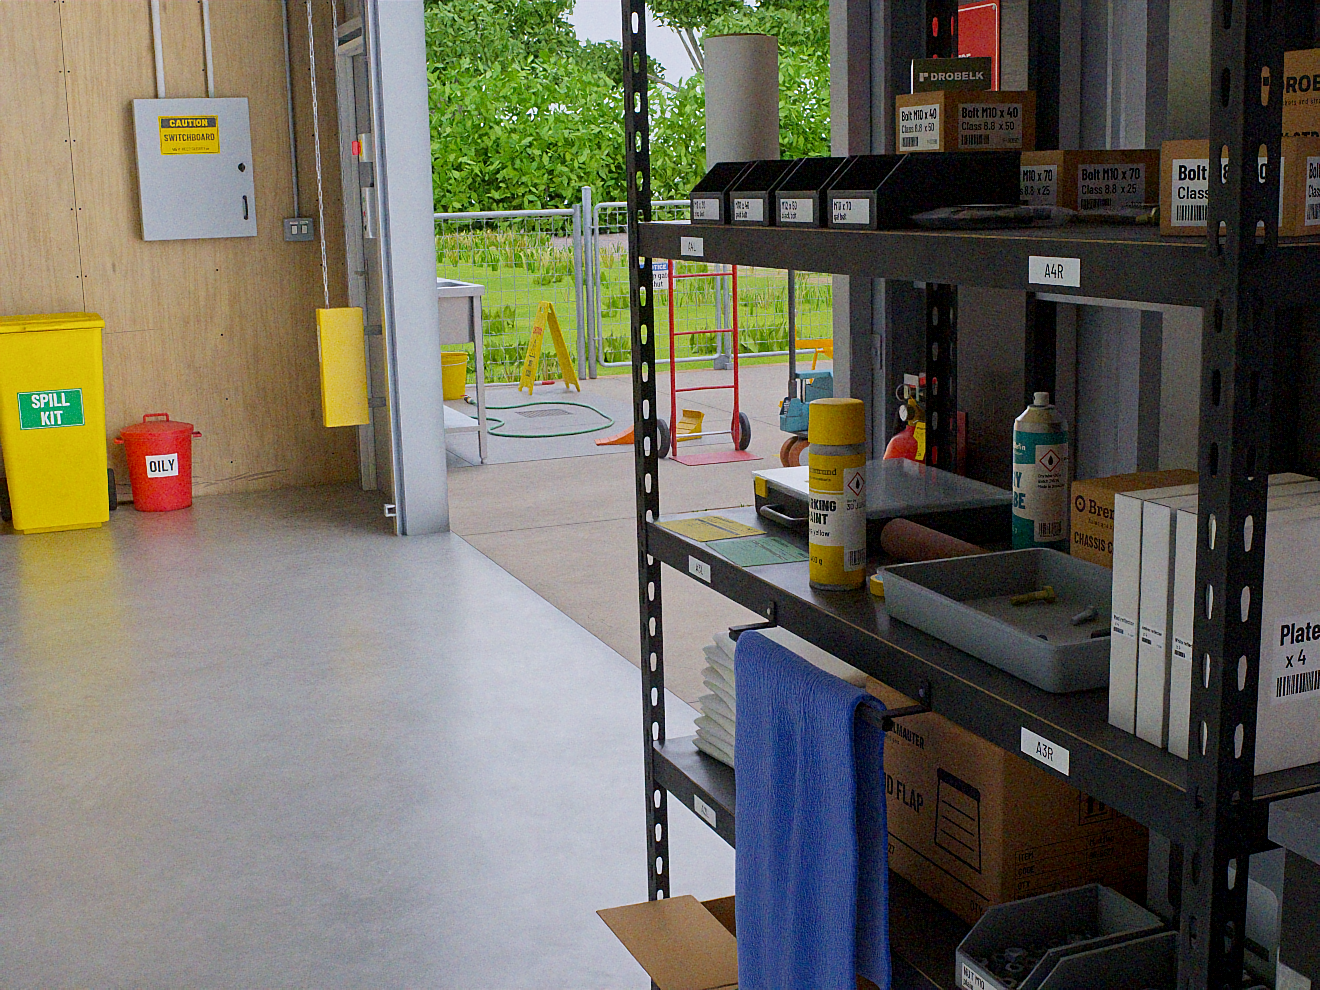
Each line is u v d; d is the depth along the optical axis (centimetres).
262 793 380.7
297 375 768.2
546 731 419.4
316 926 310.5
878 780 163.1
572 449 864.1
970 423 267.9
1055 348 258.6
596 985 284.9
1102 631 160.1
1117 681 136.0
